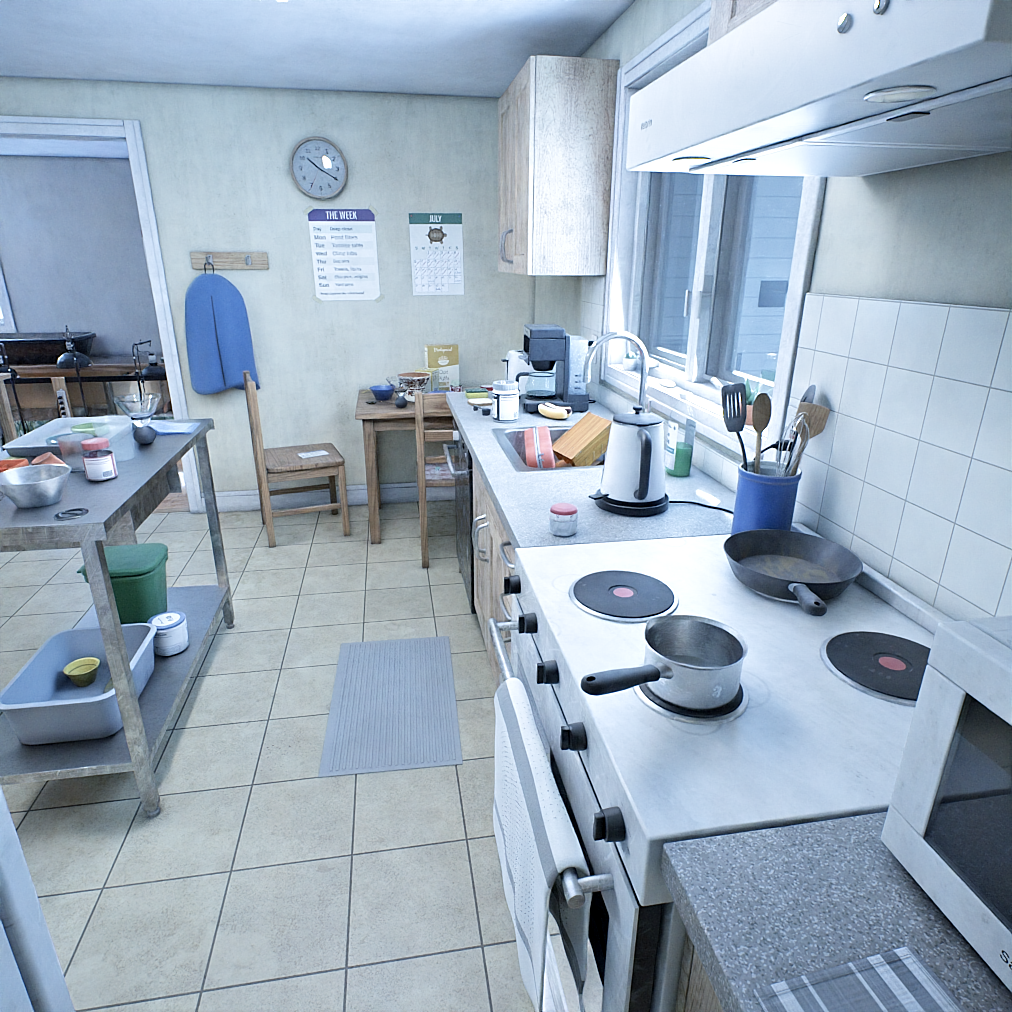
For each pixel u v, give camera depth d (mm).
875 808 740
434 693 2415
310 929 1568
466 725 2255
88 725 1861
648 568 1307
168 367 3803
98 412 6246
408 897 1647
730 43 811
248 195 3584
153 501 2148
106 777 2023
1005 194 964
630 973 771
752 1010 540
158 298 3673
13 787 1984
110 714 1873
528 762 983
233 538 3751
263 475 3488
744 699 911
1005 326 954
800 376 1436
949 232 1063
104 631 1661
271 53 2855
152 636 2129
